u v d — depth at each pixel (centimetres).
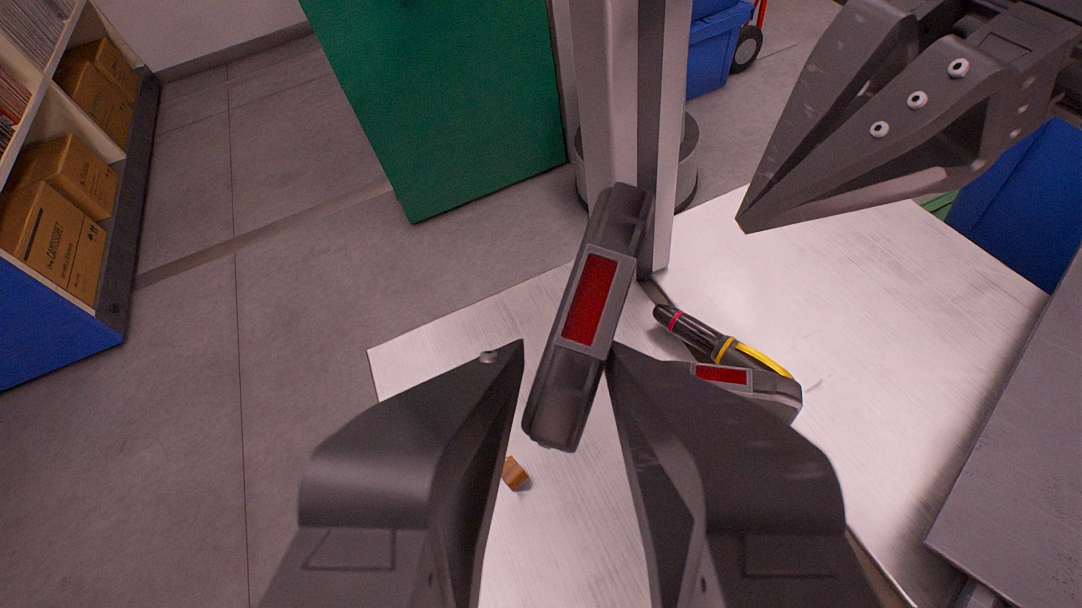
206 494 129.0
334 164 209.6
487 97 153.1
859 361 40.3
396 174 159.4
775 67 203.2
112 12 253.3
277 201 200.1
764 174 17.6
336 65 129.8
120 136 219.3
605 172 38.1
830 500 6.7
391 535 7.0
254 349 155.7
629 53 30.2
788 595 6.1
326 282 168.6
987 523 29.4
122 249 183.7
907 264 45.1
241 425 139.9
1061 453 31.0
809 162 16.4
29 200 156.1
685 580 7.8
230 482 130.0
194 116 254.2
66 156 178.4
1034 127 15.5
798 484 6.8
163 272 183.9
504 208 177.2
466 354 46.5
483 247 167.2
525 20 141.0
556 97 162.8
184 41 273.4
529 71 152.5
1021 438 31.9
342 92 245.7
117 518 128.8
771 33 217.9
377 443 7.6
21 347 150.4
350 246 177.5
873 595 6.1
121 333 164.4
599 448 39.3
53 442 146.2
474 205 180.6
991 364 38.6
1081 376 33.6
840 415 38.0
